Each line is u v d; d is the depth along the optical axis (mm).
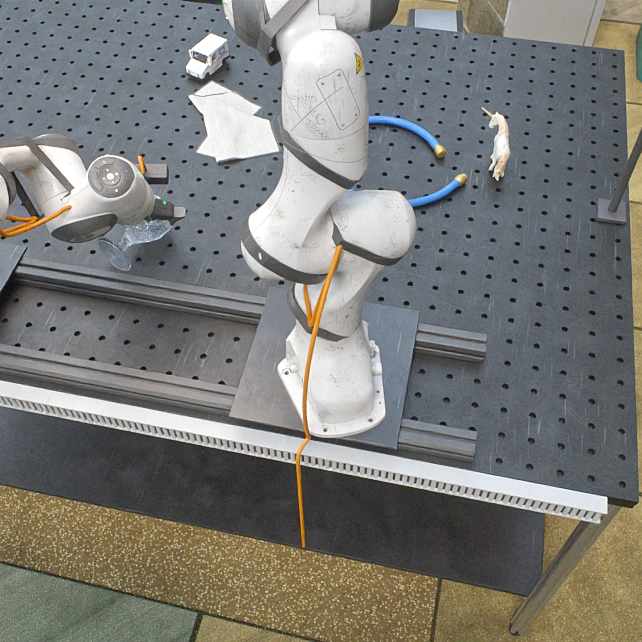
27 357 1409
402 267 1569
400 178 1725
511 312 1497
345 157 958
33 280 1543
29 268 1530
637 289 2674
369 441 1284
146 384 1364
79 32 2082
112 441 2099
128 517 2208
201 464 2054
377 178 1726
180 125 1845
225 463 2055
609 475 1291
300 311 1197
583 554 1501
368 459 1319
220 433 1353
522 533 1928
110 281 1516
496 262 1573
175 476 2034
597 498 1270
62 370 1385
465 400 1381
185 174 1743
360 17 919
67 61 2005
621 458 1322
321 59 876
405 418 1361
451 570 1875
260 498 1994
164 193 1708
